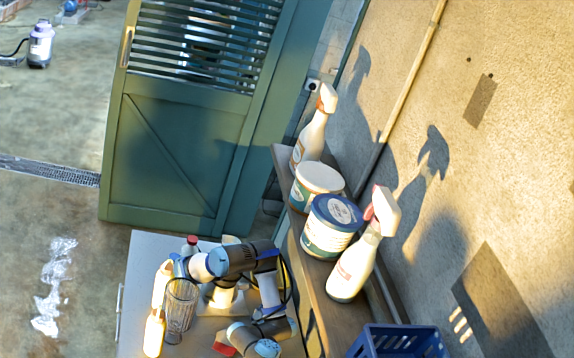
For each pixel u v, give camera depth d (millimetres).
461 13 850
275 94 2472
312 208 926
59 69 4396
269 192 3345
